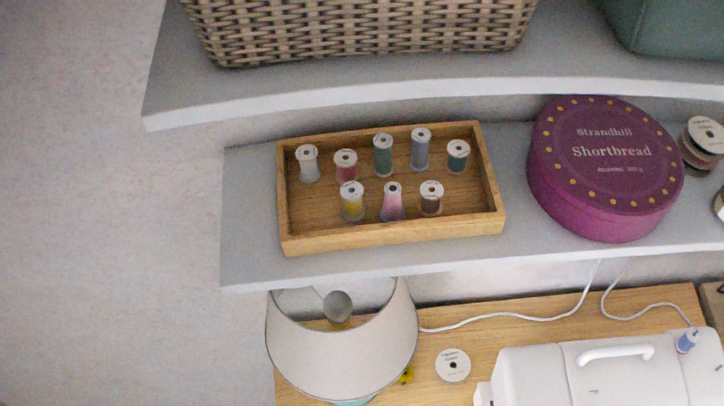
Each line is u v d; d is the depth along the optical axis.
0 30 0.501
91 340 1.221
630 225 0.664
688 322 1.219
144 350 1.301
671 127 0.786
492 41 0.427
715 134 0.715
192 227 0.915
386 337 0.837
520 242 0.702
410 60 0.441
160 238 0.927
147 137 0.717
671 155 0.679
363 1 0.375
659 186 0.659
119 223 0.872
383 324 0.811
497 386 0.929
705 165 0.735
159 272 1.019
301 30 0.400
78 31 0.538
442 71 0.436
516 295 1.272
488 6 0.390
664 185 0.660
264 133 0.750
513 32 0.419
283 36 0.404
